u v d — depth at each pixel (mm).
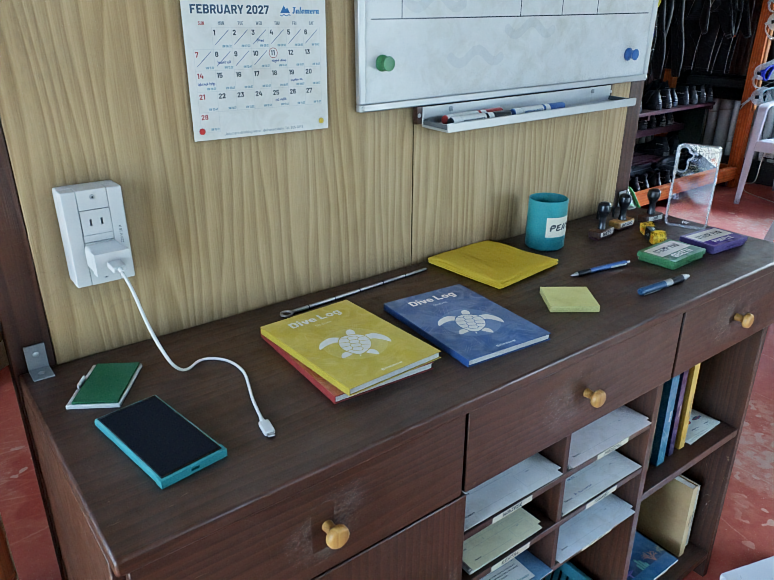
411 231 1204
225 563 670
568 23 1256
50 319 868
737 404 1468
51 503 912
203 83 884
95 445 727
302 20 940
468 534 958
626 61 1398
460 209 1258
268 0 902
